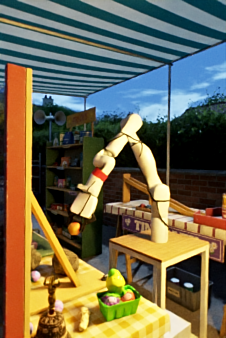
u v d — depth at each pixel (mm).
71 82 3254
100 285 816
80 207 1114
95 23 1809
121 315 663
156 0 1532
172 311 1911
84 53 2383
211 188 2960
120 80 3475
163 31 1986
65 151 3896
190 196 3193
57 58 2415
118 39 2138
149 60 2761
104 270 2631
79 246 3035
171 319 1422
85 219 1106
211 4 1638
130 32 1981
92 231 3022
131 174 4078
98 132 5777
